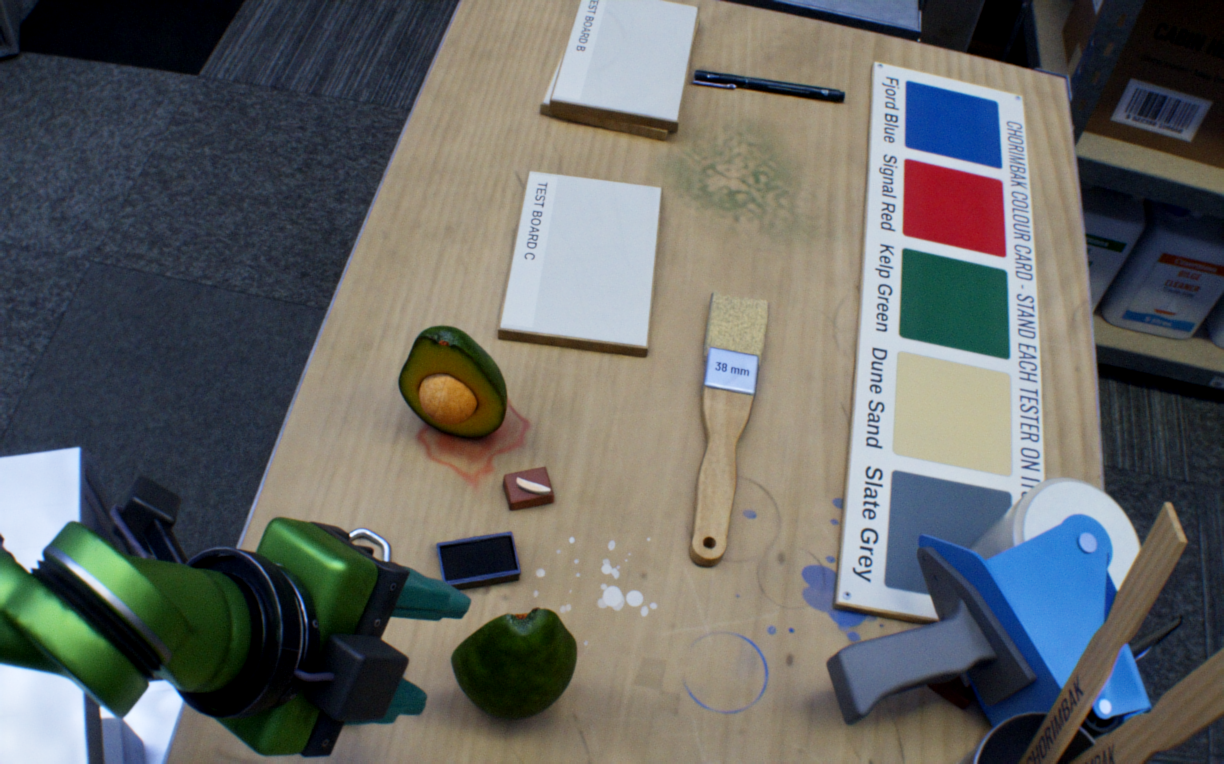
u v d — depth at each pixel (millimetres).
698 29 1086
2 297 1935
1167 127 1610
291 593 455
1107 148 1640
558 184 940
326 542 487
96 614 372
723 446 808
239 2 2430
